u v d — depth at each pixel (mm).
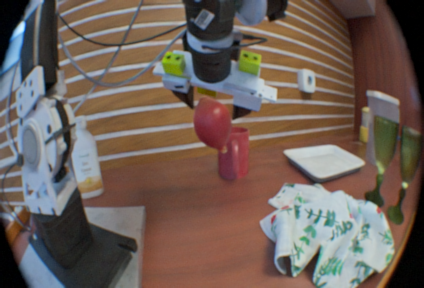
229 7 144
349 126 908
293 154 543
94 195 357
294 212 255
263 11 167
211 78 237
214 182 439
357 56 763
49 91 150
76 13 352
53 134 117
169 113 555
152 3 458
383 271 87
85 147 332
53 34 125
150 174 487
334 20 710
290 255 168
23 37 68
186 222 302
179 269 206
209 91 256
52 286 93
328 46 718
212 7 146
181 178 464
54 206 125
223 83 246
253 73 248
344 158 492
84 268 144
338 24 732
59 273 114
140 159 554
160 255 228
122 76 485
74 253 147
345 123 875
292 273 171
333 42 728
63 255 126
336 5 674
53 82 143
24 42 72
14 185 307
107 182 434
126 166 541
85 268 144
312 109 742
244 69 247
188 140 591
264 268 198
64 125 147
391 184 269
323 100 760
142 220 273
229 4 141
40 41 93
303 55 671
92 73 443
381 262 97
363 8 478
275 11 187
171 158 585
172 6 484
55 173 136
